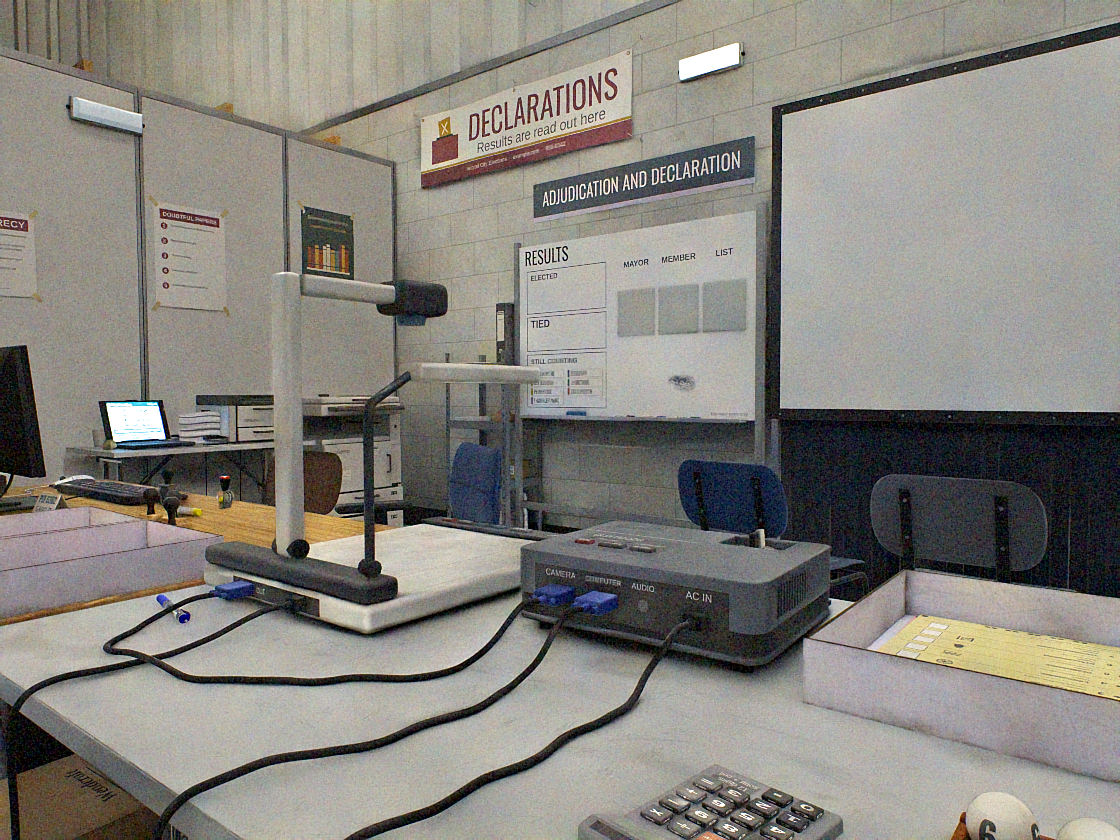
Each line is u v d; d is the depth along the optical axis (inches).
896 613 36.49
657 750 23.90
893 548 80.01
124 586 42.76
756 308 143.19
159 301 172.71
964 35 131.57
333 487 107.13
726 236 146.76
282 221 196.49
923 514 77.06
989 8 129.12
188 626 36.74
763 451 143.83
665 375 156.13
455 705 27.38
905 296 126.55
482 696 28.18
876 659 25.84
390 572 40.82
